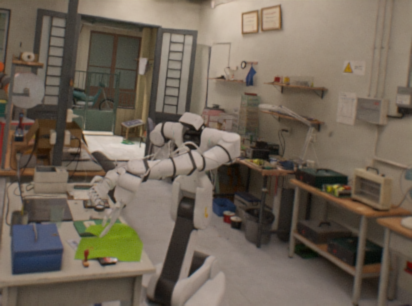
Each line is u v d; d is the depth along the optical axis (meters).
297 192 3.631
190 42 6.646
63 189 2.454
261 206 3.784
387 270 2.479
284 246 3.887
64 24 6.149
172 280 2.123
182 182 2.268
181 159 1.928
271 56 4.935
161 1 6.804
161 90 6.738
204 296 2.160
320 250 3.300
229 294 2.916
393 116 3.247
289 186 4.389
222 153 2.027
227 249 3.682
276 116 4.725
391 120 3.292
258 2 5.326
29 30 6.069
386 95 3.359
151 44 9.455
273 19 4.922
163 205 4.714
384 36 3.434
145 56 9.350
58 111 2.658
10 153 3.132
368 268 3.016
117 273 1.589
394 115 3.270
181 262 2.146
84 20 9.526
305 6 4.432
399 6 3.326
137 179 1.775
